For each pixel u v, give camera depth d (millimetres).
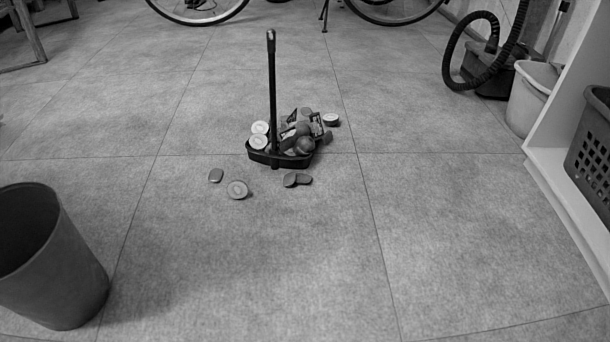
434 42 1867
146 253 756
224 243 793
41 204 588
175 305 667
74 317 574
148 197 886
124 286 688
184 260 751
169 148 1042
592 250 709
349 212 882
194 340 615
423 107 1293
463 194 948
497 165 1055
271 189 931
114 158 997
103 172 948
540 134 947
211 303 678
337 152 1060
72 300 549
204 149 1044
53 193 542
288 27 1902
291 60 1549
